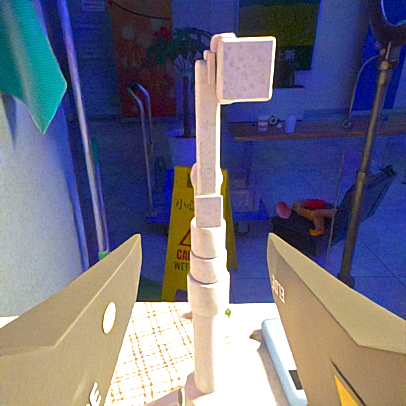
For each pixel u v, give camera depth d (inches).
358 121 118.83
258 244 81.48
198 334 10.78
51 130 36.69
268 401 14.62
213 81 7.63
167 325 18.05
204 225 9.27
